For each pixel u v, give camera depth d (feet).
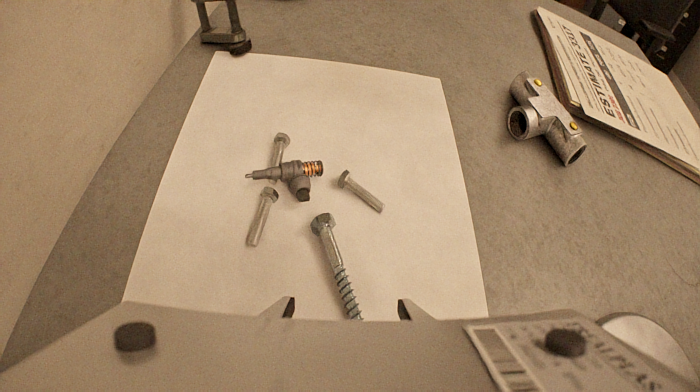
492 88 0.986
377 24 1.094
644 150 0.958
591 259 0.681
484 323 0.164
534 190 0.774
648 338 0.536
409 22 1.137
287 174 0.655
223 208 0.637
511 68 1.079
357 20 1.092
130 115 0.796
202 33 0.903
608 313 0.607
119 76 0.717
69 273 0.512
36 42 0.451
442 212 0.699
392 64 0.970
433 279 0.612
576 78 1.044
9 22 0.383
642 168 0.912
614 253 0.699
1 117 0.409
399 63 0.979
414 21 1.147
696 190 0.914
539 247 0.682
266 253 0.599
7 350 0.411
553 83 1.082
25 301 0.504
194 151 0.703
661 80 1.273
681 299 0.644
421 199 0.710
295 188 0.641
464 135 0.843
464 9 1.285
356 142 0.775
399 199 0.703
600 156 0.899
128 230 0.580
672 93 1.225
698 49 6.475
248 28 0.992
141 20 0.749
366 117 0.826
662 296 0.644
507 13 1.356
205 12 0.883
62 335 0.452
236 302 0.542
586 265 0.670
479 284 0.617
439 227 0.677
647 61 1.495
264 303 0.549
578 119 0.986
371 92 0.882
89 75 0.613
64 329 0.458
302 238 0.625
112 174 0.642
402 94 0.896
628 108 1.016
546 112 0.819
